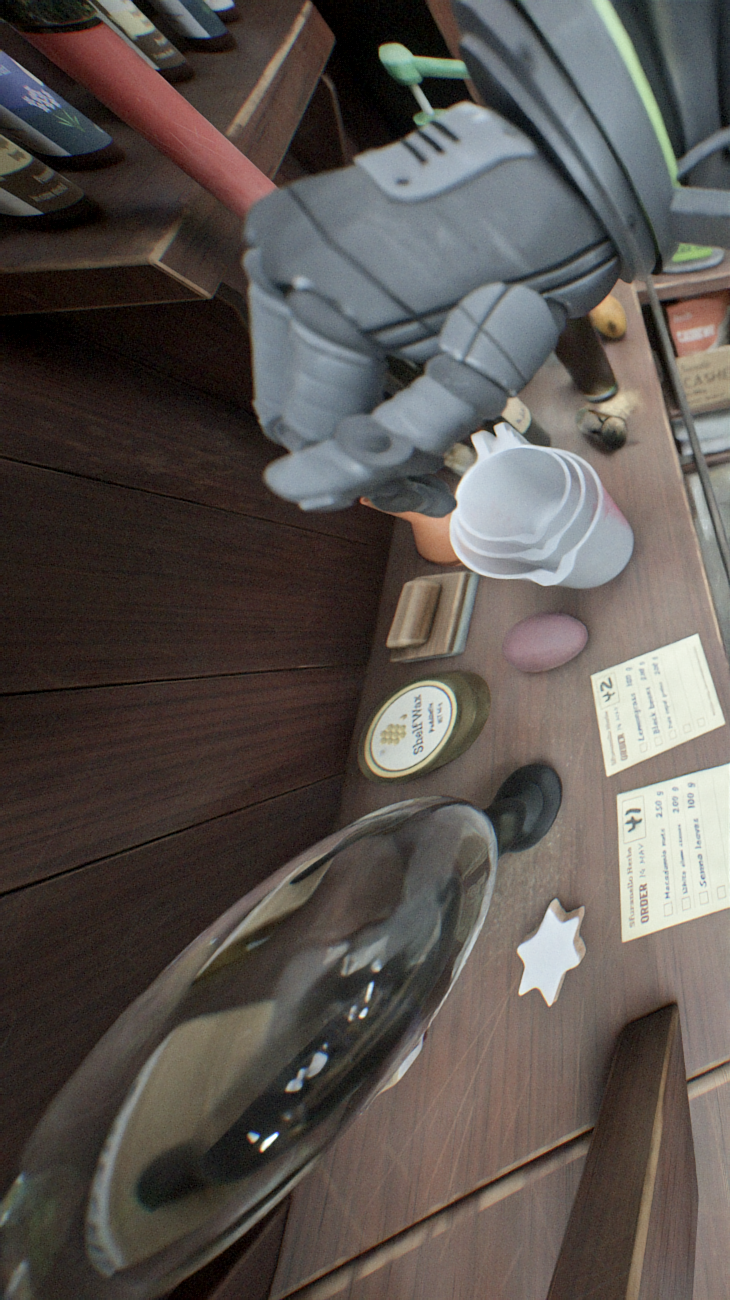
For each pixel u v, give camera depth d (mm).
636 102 77
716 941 231
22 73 186
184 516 231
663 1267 151
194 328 223
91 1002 173
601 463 398
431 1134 205
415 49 543
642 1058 197
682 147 93
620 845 250
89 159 201
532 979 219
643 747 274
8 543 179
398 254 71
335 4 504
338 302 69
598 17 70
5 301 179
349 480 78
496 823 200
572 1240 148
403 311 74
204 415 253
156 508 222
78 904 174
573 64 70
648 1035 207
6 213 173
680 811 257
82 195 182
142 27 240
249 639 243
